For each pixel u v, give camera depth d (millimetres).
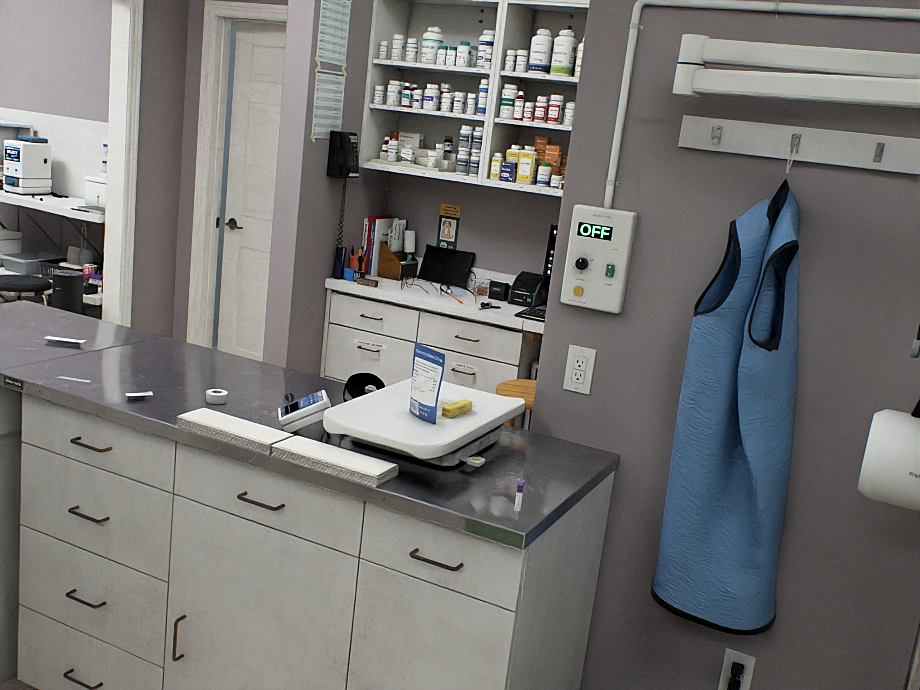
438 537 1939
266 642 2188
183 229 5479
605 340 2352
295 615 2138
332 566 2071
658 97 2208
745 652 2313
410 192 4633
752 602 2169
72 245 5890
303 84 3949
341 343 4377
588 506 2205
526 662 2017
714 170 2176
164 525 2277
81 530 2408
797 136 2070
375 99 4322
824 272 2105
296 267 4126
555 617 2146
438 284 4543
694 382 2132
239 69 5335
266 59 5228
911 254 2023
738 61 1990
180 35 5214
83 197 5772
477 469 2137
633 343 2322
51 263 5652
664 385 2303
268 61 5222
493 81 4040
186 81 5311
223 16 5142
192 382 2528
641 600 2413
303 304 4230
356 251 4531
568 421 2428
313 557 2090
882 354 2077
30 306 3140
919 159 1976
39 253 5906
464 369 4114
